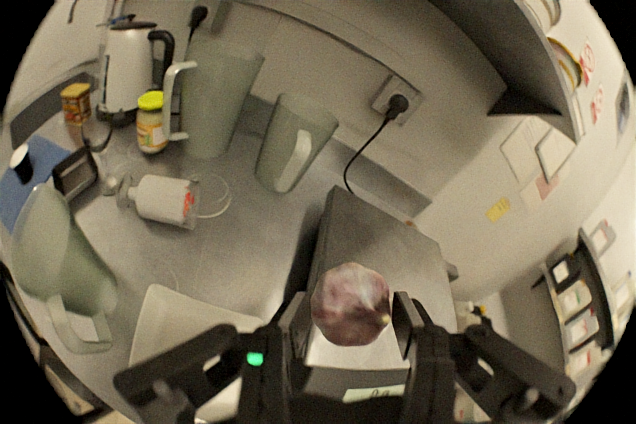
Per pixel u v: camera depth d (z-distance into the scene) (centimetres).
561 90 9.7
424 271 30.1
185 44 32.7
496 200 51.0
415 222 63.0
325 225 27.7
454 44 27.1
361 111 42.5
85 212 13.3
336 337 9.3
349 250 25.1
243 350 5.5
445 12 21.7
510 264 75.7
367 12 27.1
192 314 16.6
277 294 24.7
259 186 36.2
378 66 35.0
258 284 24.3
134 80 21.8
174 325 14.6
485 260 74.2
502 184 46.6
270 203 35.0
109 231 15.3
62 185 10.7
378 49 30.9
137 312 12.6
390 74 35.6
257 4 25.9
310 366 13.3
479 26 17.5
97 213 14.9
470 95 33.7
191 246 22.4
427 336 5.2
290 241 31.8
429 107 38.5
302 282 27.9
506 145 38.0
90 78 24.2
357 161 49.5
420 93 36.9
